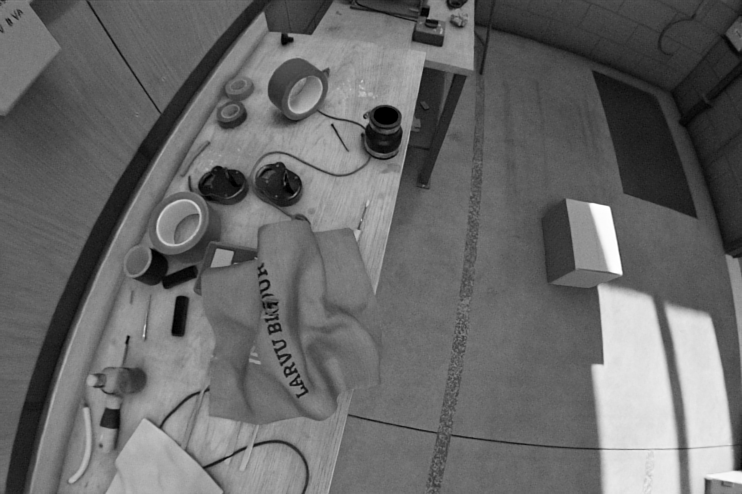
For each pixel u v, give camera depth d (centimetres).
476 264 138.8
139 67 37.0
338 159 56.8
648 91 203.4
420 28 89.4
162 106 44.1
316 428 39.1
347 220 51.9
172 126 52.3
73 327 37.1
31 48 18.3
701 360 118.5
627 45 189.5
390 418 112.4
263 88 64.5
